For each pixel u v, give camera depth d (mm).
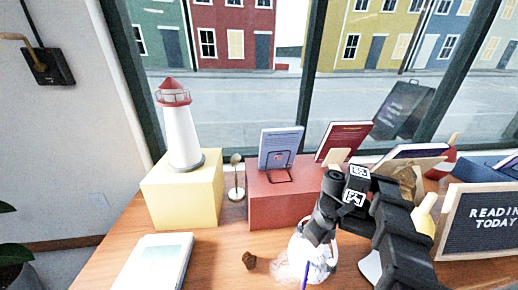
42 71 679
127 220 763
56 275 1053
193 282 564
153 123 980
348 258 637
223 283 562
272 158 733
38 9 647
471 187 563
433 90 1771
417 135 1325
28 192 971
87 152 911
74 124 842
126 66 833
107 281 567
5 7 631
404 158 829
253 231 719
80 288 550
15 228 1067
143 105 920
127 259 625
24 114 797
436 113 1199
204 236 698
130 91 883
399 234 217
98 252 646
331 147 725
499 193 586
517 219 619
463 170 1040
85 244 1187
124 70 839
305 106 1038
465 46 1042
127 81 861
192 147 662
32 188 963
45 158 898
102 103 815
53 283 1016
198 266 604
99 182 998
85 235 1161
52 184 968
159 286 502
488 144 1374
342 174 344
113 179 1001
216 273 586
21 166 901
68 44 704
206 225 726
